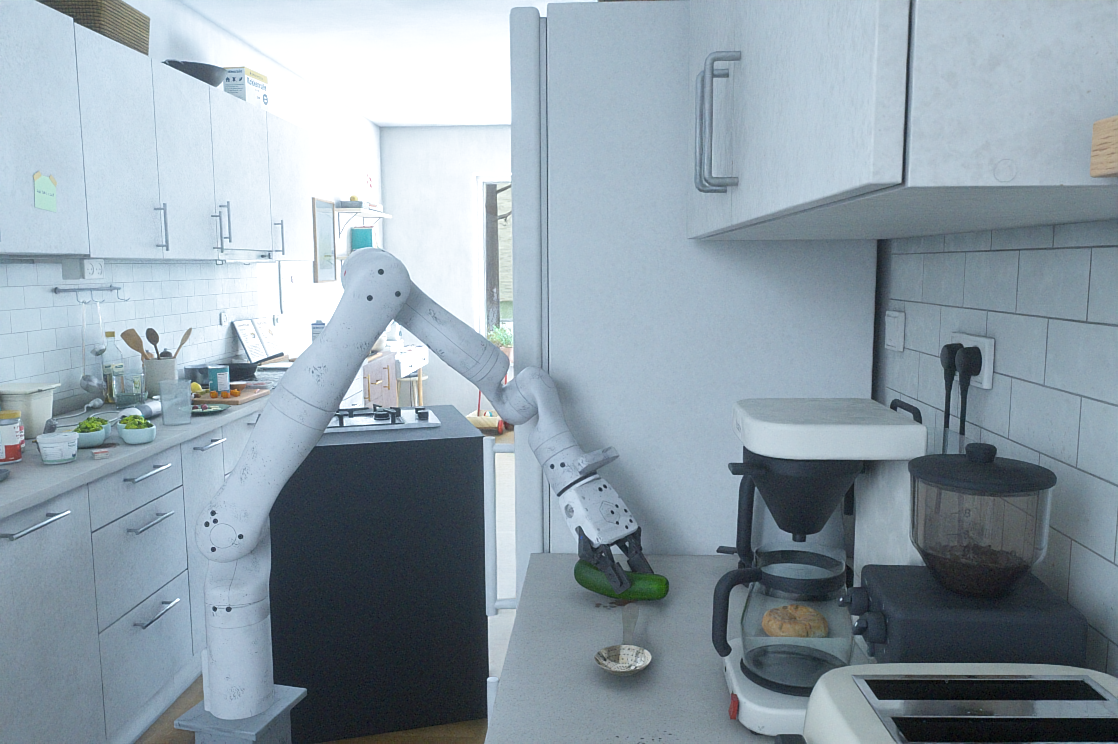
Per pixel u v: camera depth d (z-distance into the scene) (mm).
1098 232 849
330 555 2518
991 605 757
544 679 1072
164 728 2662
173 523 2681
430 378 7697
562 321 1520
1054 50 450
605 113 1474
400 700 2627
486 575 1623
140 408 2851
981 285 1110
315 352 1225
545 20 1474
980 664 693
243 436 3208
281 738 1342
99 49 2716
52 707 2090
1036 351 969
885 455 886
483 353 1339
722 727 959
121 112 2841
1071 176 457
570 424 1542
